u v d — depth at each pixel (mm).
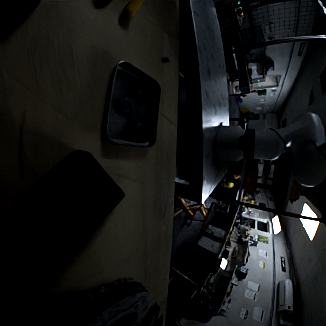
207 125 352
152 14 125
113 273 122
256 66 3017
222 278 1893
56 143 77
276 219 3773
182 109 1740
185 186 445
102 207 77
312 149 220
